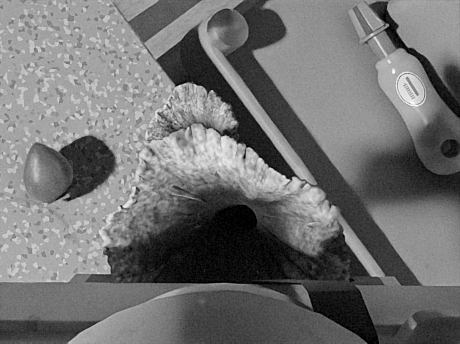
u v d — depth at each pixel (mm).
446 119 554
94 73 419
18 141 393
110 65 425
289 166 508
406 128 582
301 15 556
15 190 388
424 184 579
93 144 411
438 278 569
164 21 1498
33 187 373
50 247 391
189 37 511
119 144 418
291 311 122
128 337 110
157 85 435
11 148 391
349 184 548
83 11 423
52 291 204
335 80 559
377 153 564
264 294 152
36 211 391
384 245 552
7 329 181
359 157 556
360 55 574
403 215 565
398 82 557
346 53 569
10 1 405
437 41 569
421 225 571
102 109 418
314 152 539
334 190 541
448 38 562
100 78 420
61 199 386
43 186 373
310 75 550
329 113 551
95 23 425
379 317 183
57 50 412
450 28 556
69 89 411
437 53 575
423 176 580
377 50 562
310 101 545
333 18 569
